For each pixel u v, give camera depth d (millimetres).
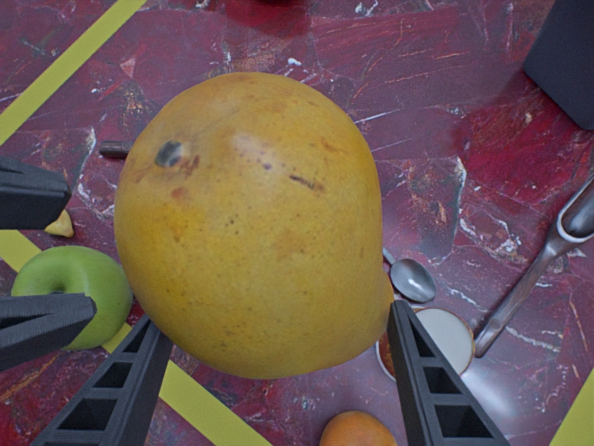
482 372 323
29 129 405
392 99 395
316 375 329
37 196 84
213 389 330
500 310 323
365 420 288
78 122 405
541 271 334
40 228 93
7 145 401
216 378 332
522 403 316
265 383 329
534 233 352
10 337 66
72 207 380
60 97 414
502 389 319
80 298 77
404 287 342
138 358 119
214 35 426
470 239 354
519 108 386
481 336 320
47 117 408
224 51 420
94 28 436
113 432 100
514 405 316
